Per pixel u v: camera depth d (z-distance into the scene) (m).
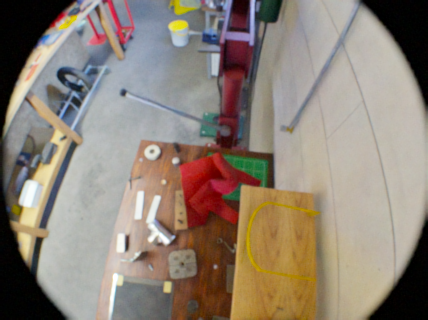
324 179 0.436
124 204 0.832
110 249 0.753
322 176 0.447
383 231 0.241
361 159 0.312
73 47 2.222
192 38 2.740
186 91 2.289
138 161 0.919
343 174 0.362
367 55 0.300
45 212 1.669
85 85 2.034
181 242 0.771
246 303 0.356
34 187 1.512
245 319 0.344
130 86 2.328
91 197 1.744
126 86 2.329
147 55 2.579
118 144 1.983
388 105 0.253
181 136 2.027
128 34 2.561
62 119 2.127
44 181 1.573
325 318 0.331
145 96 2.256
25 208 1.462
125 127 2.071
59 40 1.394
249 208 0.435
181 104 2.205
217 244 0.769
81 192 1.762
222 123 0.739
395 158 0.235
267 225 0.420
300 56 0.667
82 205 1.710
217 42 0.605
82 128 2.069
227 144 1.046
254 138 1.664
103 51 2.650
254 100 1.950
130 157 1.921
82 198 1.738
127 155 1.930
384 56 0.255
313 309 0.348
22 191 1.435
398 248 0.205
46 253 1.511
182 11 3.024
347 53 0.367
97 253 1.541
